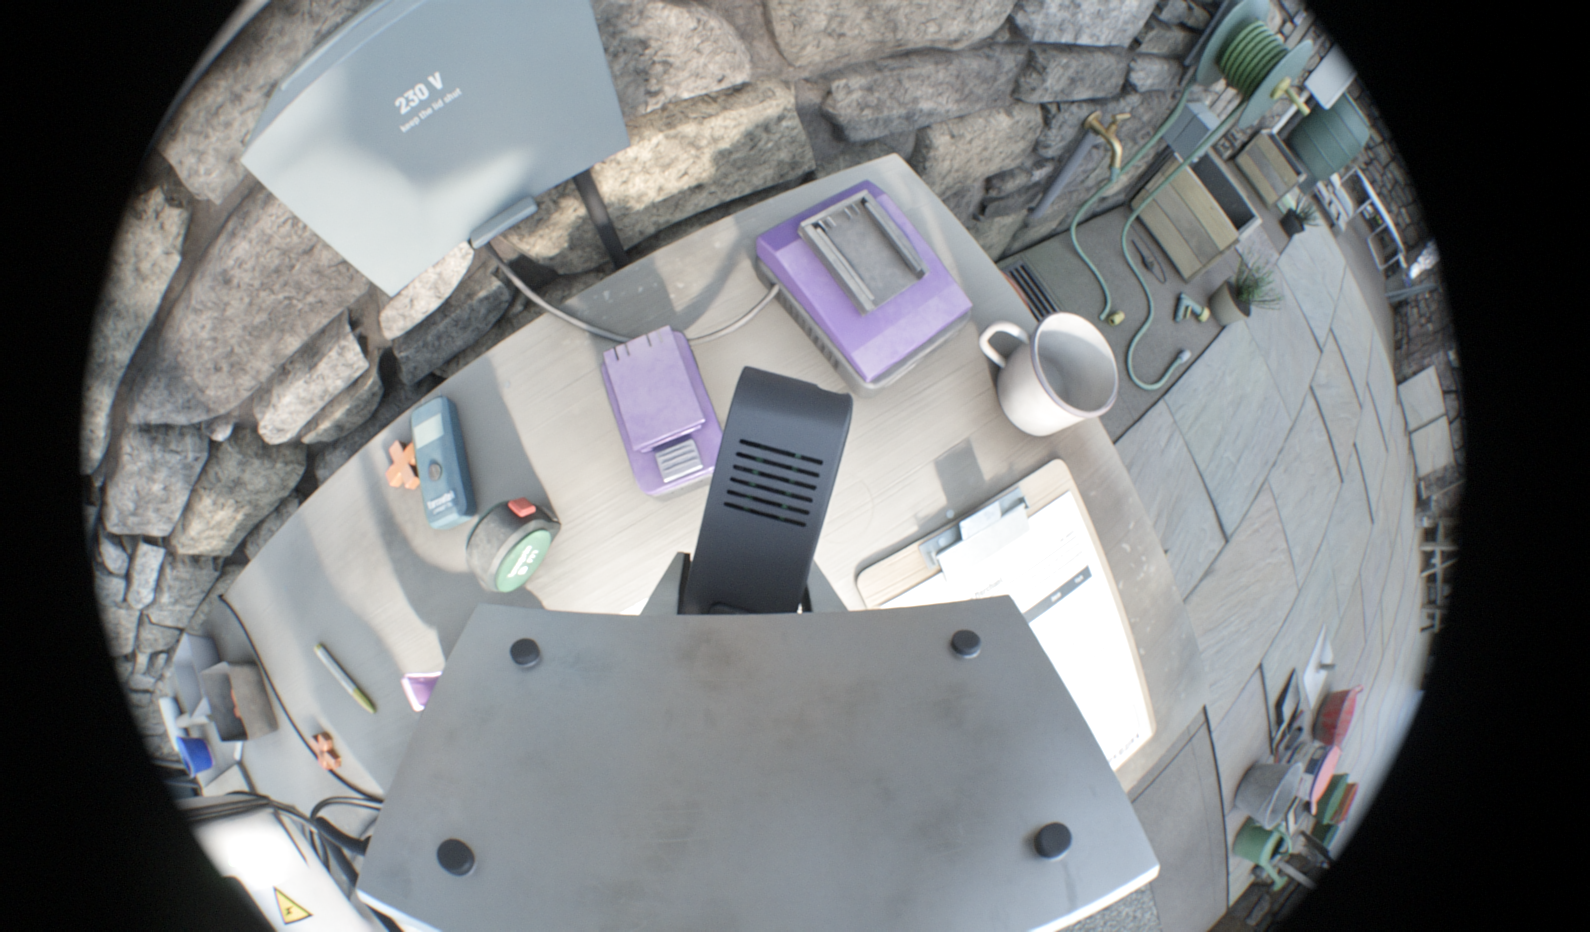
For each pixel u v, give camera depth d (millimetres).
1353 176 2001
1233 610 1112
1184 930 728
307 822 130
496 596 373
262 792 274
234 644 331
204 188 112
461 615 367
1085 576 376
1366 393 1356
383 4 109
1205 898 772
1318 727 892
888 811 55
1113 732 340
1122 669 355
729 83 378
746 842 51
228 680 307
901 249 369
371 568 373
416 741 56
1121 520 392
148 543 226
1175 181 1136
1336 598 1087
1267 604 1108
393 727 336
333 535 378
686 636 88
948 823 52
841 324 374
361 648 353
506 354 422
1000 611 93
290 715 321
